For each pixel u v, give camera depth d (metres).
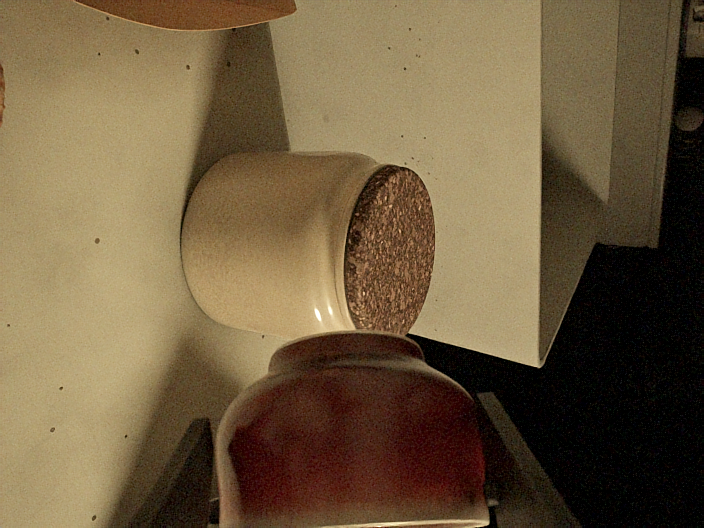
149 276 0.337
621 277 4.027
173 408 0.365
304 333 0.338
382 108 0.632
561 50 1.026
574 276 0.878
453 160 0.613
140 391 0.340
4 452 0.271
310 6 0.625
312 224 0.311
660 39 1.073
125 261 0.321
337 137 0.680
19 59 0.257
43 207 0.275
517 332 0.663
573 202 1.129
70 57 0.278
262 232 0.322
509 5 0.518
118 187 0.311
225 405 0.408
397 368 0.159
